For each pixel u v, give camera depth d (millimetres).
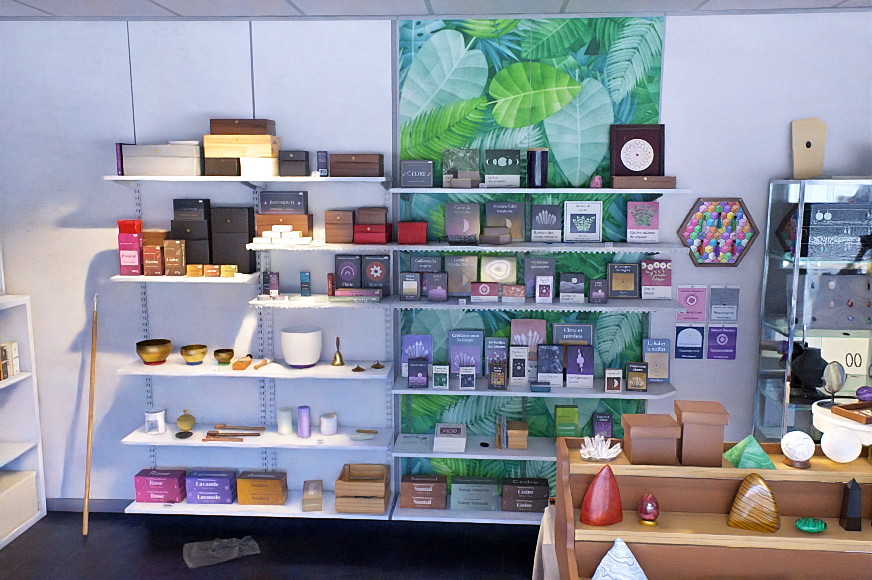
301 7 3442
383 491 3682
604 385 3564
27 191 3850
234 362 3816
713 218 3643
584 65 3582
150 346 3704
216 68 3694
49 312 3941
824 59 3511
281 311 3861
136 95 3740
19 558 3604
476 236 3698
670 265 3662
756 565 1348
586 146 3638
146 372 3651
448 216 3704
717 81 3555
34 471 3972
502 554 3625
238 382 3934
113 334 3937
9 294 3940
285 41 3654
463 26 3590
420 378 3610
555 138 3641
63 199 3844
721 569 1353
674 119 3593
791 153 3583
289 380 3915
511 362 3649
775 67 3530
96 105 3760
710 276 3695
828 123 3553
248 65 3682
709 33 3525
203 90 3715
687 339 3738
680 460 1485
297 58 3662
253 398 3942
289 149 3732
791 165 3591
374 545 3709
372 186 3733
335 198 3754
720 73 3549
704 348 3750
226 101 3716
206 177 3487
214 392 3951
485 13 3554
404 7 3430
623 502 1461
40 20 3713
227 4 3393
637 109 3597
